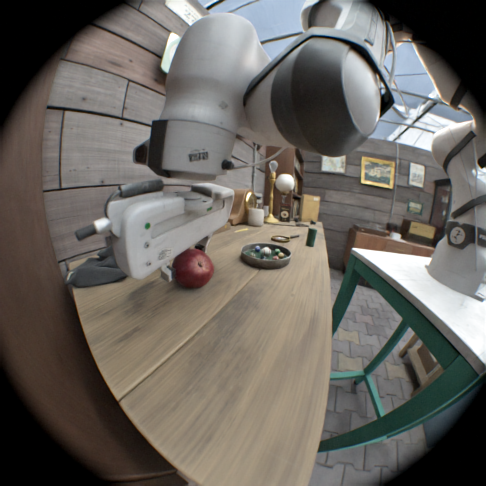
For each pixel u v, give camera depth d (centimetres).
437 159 16.3
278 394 8.7
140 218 10.1
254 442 5.2
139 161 13.7
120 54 15.3
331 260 213.3
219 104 9.6
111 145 28.6
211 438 5.3
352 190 172.2
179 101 8.6
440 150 14.2
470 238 10.5
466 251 11.4
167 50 23.0
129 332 12.8
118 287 20.3
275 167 130.4
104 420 5.0
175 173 12.9
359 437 11.7
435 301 12.1
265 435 5.7
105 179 30.6
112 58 14.4
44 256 12.3
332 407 47.1
